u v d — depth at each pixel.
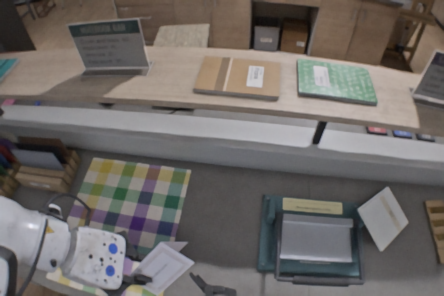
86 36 0.666
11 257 0.294
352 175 0.910
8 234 0.304
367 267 0.739
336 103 0.648
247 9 2.274
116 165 0.985
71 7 4.022
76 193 0.919
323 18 2.213
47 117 0.995
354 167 0.871
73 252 0.382
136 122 0.957
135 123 0.954
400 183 0.906
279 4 2.638
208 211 0.875
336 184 0.918
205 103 0.656
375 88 0.684
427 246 0.756
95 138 0.957
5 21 2.186
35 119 0.992
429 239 0.770
